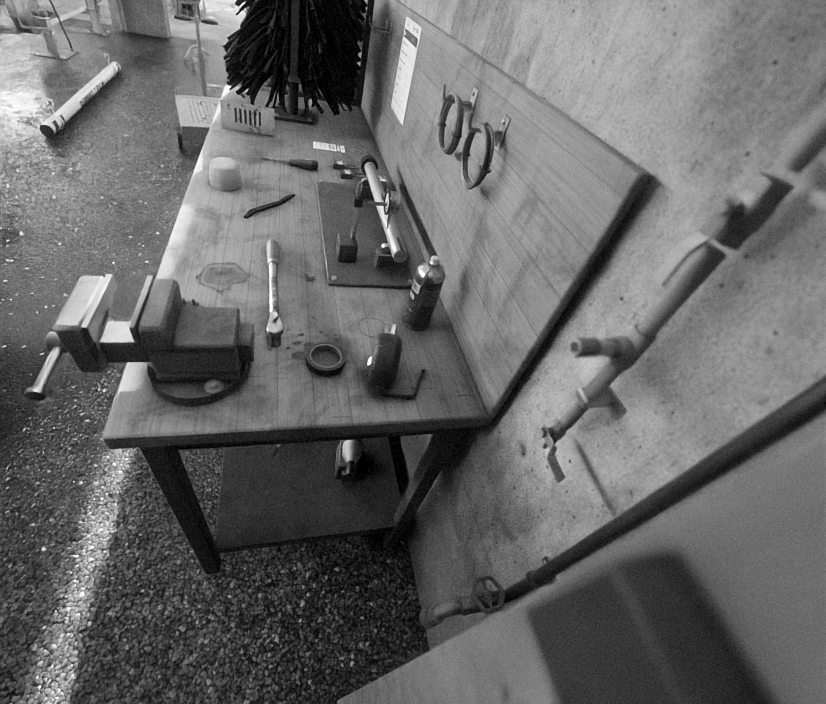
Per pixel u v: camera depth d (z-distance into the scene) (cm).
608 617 12.8
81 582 118.0
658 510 43.3
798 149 30.2
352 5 149.8
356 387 78.6
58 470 138.3
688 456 44.1
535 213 65.0
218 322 67.3
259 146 148.4
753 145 37.5
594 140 52.5
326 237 112.2
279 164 141.1
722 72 40.1
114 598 117.1
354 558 139.8
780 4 35.1
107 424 62.5
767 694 10.9
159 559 126.7
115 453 146.9
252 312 86.9
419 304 88.2
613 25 53.5
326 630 123.3
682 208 44.6
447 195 99.9
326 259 104.7
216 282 91.1
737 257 39.1
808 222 33.5
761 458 37.1
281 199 122.4
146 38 544.2
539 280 64.2
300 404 73.1
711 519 12.5
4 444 140.2
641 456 50.1
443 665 34.3
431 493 122.6
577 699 14.2
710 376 41.8
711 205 41.5
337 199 129.4
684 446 44.6
